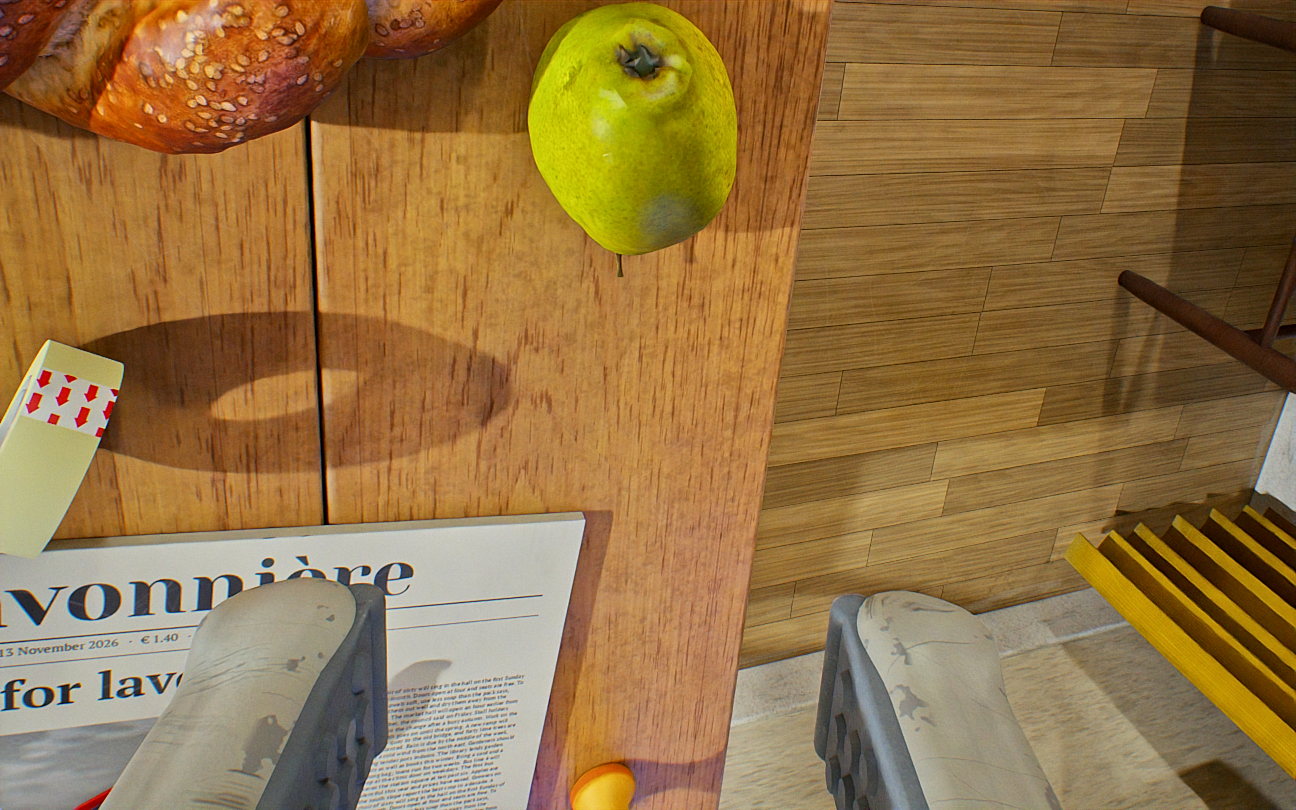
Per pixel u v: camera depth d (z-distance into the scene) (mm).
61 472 263
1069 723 1558
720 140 282
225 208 304
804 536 1514
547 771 444
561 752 443
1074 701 1599
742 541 436
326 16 235
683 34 281
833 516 1521
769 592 1531
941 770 70
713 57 290
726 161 288
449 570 377
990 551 1692
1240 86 1501
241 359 324
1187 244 1588
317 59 238
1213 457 1829
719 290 383
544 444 379
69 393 269
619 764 458
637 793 471
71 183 286
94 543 325
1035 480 1666
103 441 317
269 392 331
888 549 1595
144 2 230
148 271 303
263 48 229
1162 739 1549
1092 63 1379
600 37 272
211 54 226
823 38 359
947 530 1631
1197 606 1521
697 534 425
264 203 308
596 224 286
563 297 359
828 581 1571
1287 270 1305
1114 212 1502
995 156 1377
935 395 1506
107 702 345
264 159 303
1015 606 1768
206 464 332
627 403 386
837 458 1479
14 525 262
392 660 383
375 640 84
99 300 301
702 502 419
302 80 238
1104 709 1591
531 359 363
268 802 65
